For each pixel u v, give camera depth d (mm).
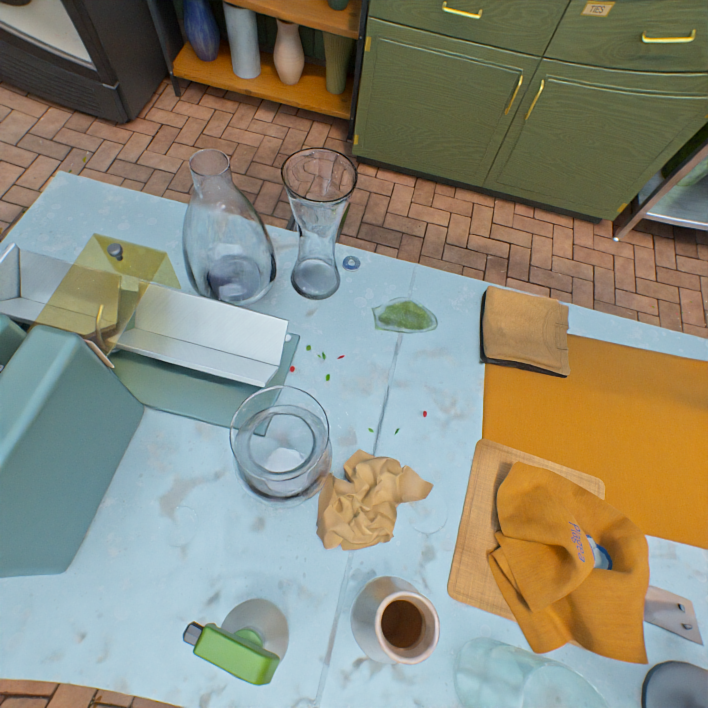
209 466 700
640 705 623
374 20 1669
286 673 593
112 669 580
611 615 592
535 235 2209
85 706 1279
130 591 617
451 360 823
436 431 760
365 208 2190
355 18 1960
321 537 655
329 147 2346
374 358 810
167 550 643
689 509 742
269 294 848
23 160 2109
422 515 698
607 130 1806
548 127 1848
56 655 583
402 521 691
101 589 615
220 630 408
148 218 900
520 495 712
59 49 2035
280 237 910
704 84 1657
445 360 821
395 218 2174
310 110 2461
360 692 591
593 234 2257
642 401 822
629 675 634
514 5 1547
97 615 602
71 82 2105
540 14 1554
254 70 2288
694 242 2286
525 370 827
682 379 851
